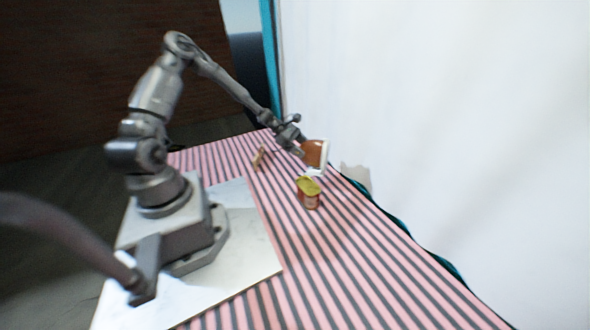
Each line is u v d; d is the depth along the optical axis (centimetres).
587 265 26.9
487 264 39.4
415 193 51.5
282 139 63.2
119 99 283.8
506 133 30.2
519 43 27.6
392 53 46.3
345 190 71.8
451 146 39.8
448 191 41.3
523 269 33.5
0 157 264.8
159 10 252.0
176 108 320.6
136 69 273.7
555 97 25.3
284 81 107.2
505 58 29.3
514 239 34.3
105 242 152.5
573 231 27.3
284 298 44.6
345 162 75.3
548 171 28.8
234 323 41.5
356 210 63.9
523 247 33.1
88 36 238.9
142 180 38.8
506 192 33.7
